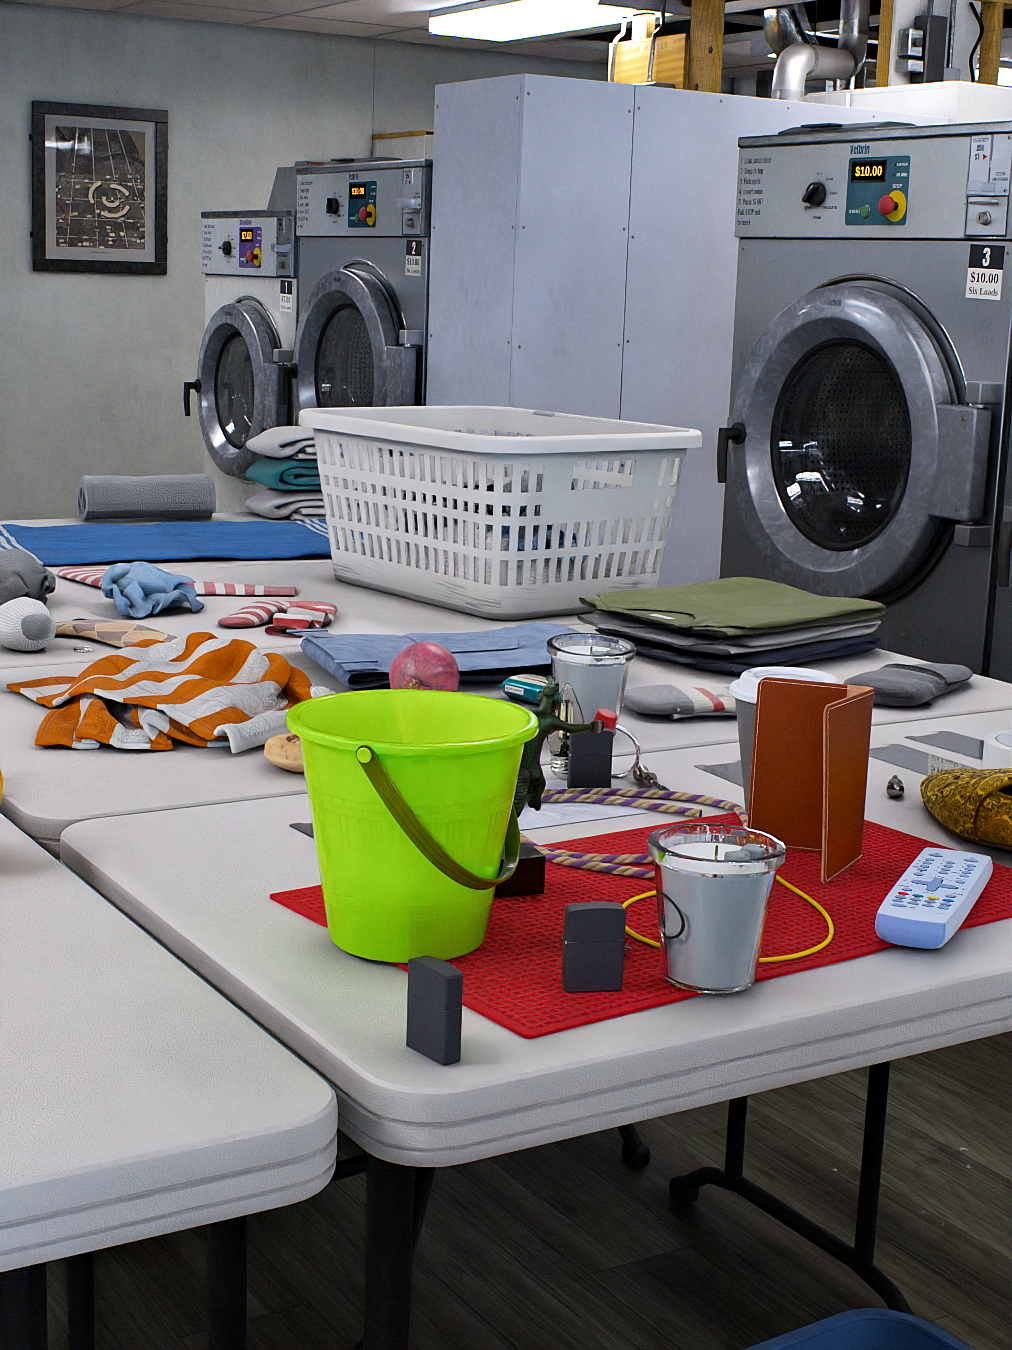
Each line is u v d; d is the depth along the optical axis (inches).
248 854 59.65
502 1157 114.47
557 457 99.76
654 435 102.80
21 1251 38.18
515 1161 114.01
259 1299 97.53
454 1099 43.10
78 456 331.52
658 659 92.87
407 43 349.03
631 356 208.59
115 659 79.89
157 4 309.03
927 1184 112.84
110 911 53.92
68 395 328.53
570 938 48.41
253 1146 40.53
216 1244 60.40
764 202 162.77
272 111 338.00
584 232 202.48
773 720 61.30
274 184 267.89
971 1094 125.82
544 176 198.66
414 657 79.11
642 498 104.47
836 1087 126.24
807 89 398.19
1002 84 351.59
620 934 48.65
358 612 102.64
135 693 75.40
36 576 99.69
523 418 117.90
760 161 162.80
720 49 261.35
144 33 323.38
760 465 163.48
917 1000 50.34
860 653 96.32
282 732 73.75
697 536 217.95
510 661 85.57
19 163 316.63
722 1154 115.89
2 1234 37.87
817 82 390.53
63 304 325.06
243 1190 40.60
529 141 196.95
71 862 60.16
